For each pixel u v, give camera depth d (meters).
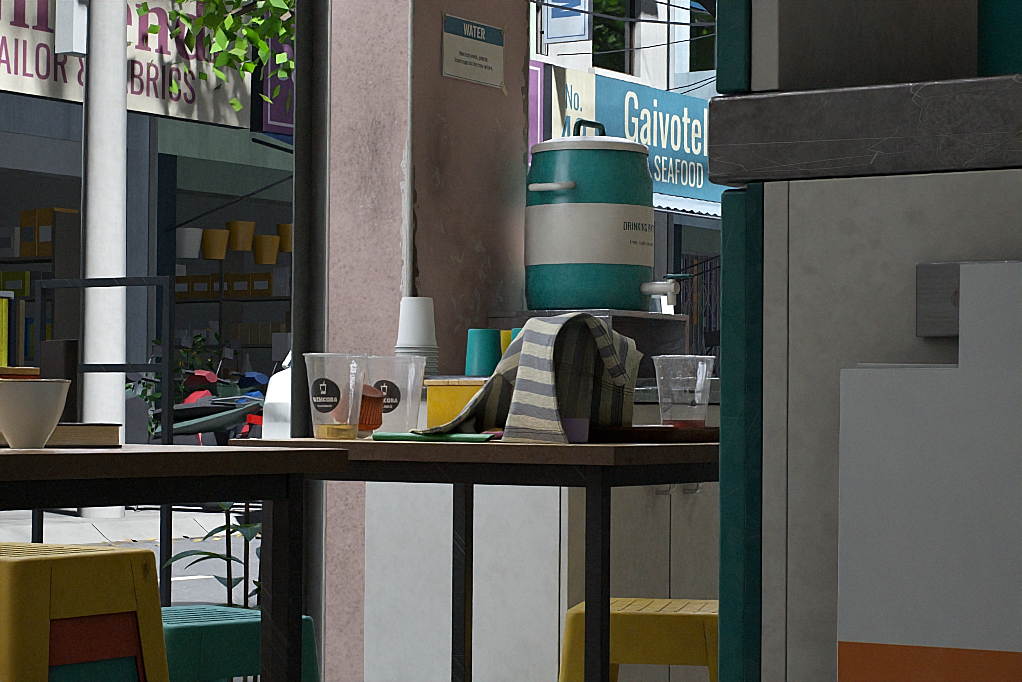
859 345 0.982
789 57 1.017
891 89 0.977
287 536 2.573
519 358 3.195
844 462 0.954
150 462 2.349
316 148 4.673
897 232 0.974
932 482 0.933
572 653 3.731
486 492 4.176
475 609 4.183
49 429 2.328
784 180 1.007
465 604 3.741
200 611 3.687
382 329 4.502
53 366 2.693
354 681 4.517
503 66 4.729
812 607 0.991
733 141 1.018
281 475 2.566
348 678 4.525
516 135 4.771
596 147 4.563
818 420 0.992
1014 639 0.910
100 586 3.149
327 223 4.581
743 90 1.017
